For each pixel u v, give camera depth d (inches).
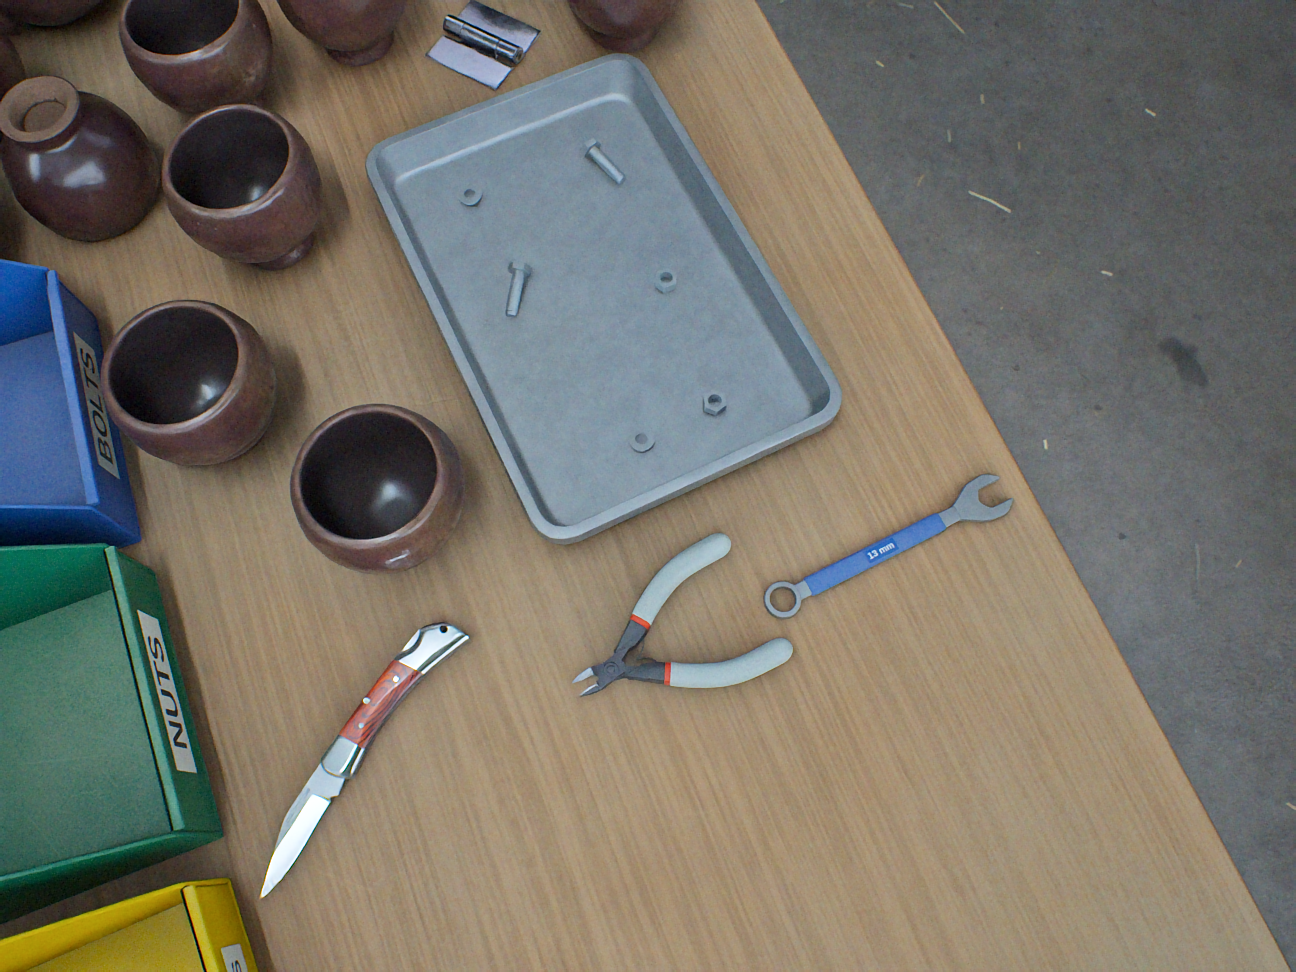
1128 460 60.82
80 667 22.81
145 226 26.81
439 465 21.09
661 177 27.41
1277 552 59.02
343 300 26.13
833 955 21.17
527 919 21.34
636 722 22.72
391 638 23.28
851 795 22.25
